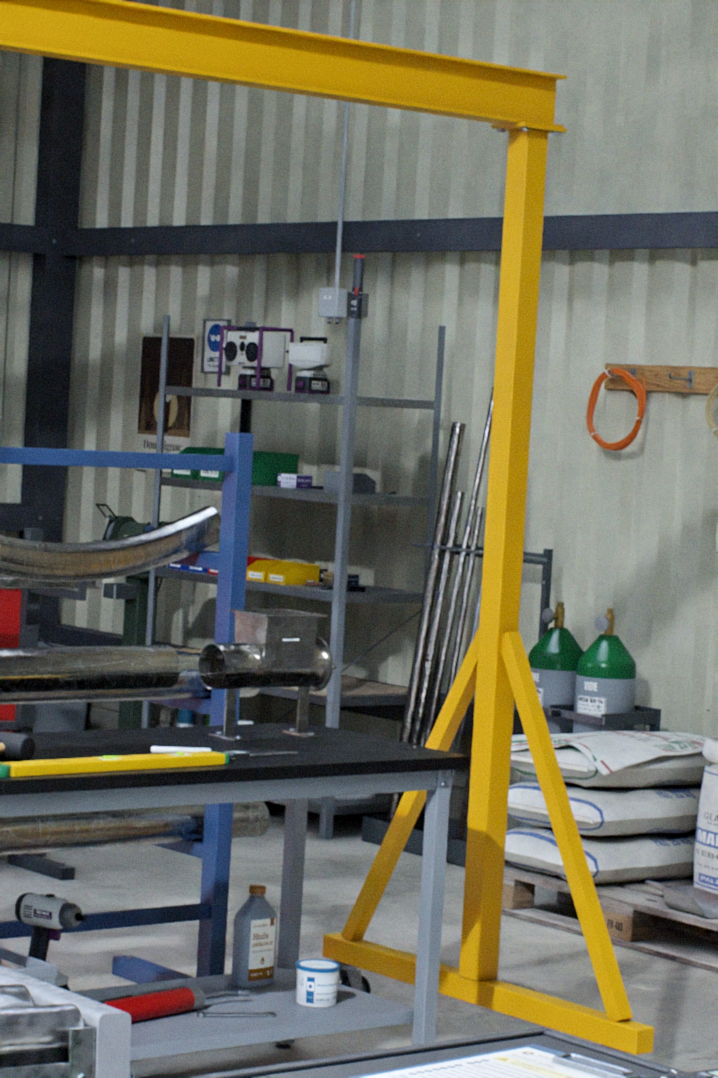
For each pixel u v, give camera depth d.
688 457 9.138
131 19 5.749
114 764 5.576
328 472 9.949
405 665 10.342
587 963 7.811
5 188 11.900
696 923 7.840
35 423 11.978
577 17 9.615
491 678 6.532
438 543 9.821
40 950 5.956
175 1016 5.993
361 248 10.338
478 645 6.592
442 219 9.971
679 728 9.156
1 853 6.640
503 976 7.565
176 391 10.517
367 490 9.966
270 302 10.968
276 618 6.197
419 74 6.267
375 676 10.419
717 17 9.057
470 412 10.007
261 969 6.340
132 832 6.861
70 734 6.126
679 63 9.192
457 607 10.051
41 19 5.607
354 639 10.522
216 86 11.322
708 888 7.999
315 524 10.785
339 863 9.266
